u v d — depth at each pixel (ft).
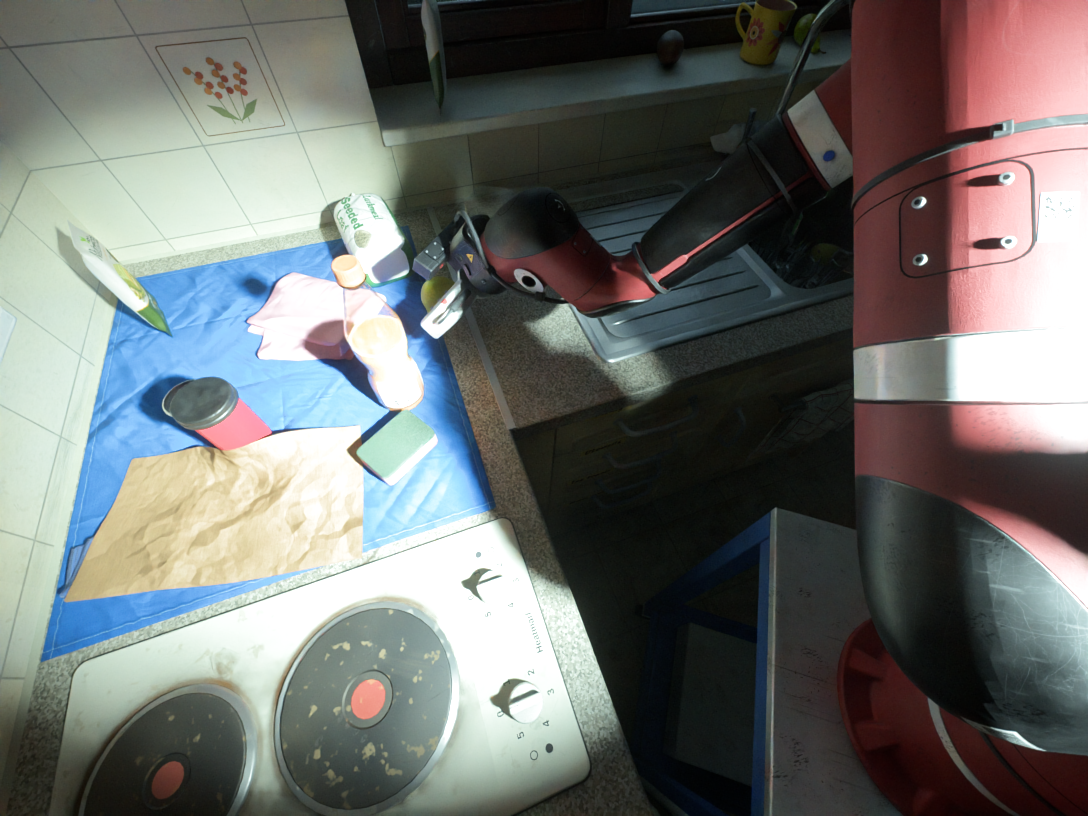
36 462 1.863
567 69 3.224
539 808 1.445
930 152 0.694
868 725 1.492
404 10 2.766
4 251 2.001
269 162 2.631
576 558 4.674
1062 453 0.614
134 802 1.393
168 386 2.297
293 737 1.492
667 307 2.715
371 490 2.017
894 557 0.759
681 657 3.383
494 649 1.672
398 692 1.569
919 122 0.712
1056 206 0.614
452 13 2.839
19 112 2.104
